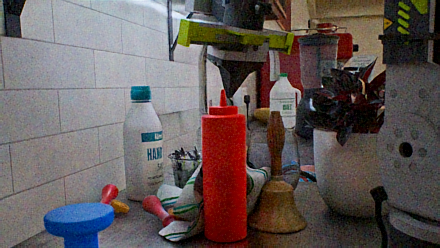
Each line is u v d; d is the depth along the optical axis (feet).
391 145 1.021
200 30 1.662
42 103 1.791
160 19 3.067
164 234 1.689
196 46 3.937
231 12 1.731
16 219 1.647
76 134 2.040
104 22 2.287
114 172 2.417
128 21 2.567
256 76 7.454
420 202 0.957
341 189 1.863
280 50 1.989
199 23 1.646
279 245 1.592
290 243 1.610
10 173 1.612
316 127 1.995
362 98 1.831
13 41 1.620
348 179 1.830
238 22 1.725
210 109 1.619
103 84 2.285
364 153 1.781
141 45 2.753
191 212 1.756
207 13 1.914
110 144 2.367
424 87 0.944
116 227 1.837
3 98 1.573
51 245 1.639
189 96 3.750
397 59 0.991
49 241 1.683
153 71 2.952
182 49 3.550
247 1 1.675
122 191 2.480
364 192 1.817
